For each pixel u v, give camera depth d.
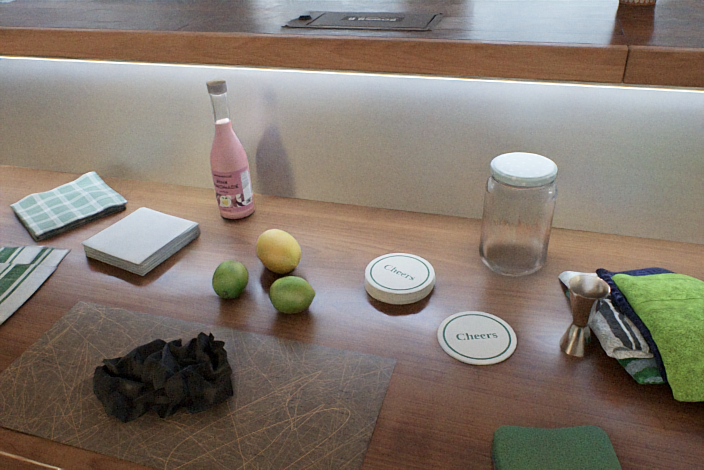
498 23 0.873
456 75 0.818
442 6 0.998
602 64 0.746
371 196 0.980
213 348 0.693
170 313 0.769
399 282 0.773
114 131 1.071
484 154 0.881
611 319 0.668
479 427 0.592
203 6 1.092
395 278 0.781
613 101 0.787
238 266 0.779
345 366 0.671
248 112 0.965
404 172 0.938
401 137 0.907
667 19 0.852
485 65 0.791
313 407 0.621
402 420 0.603
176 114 1.010
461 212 0.945
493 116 0.847
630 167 0.826
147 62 0.957
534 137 0.845
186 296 0.799
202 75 0.954
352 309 0.760
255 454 0.574
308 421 0.606
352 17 0.942
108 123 1.066
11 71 1.069
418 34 0.835
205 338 0.701
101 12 1.086
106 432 0.604
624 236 0.880
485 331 0.710
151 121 1.034
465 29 0.849
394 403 0.623
